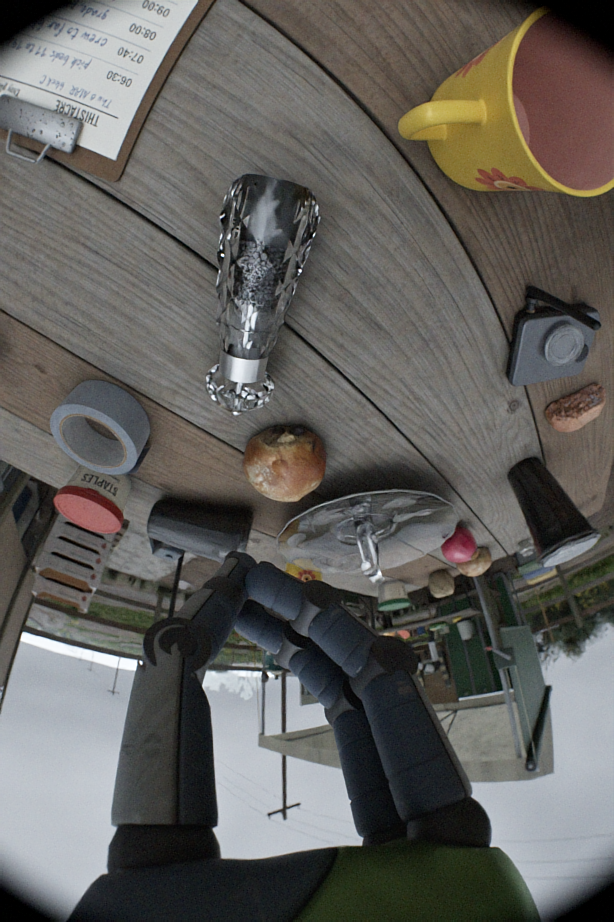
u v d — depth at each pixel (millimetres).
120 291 183
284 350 239
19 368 219
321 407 291
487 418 302
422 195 138
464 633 2187
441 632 2449
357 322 220
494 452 350
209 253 171
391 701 58
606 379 243
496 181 94
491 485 414
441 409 293
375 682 66
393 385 270
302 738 2801
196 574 3046
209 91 84
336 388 272
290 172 131
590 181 62
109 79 62
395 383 268
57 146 83
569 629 6218
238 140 112
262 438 295
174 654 59
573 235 136
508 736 2087
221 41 59
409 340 231
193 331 220
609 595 5612
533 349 207
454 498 438
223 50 64
